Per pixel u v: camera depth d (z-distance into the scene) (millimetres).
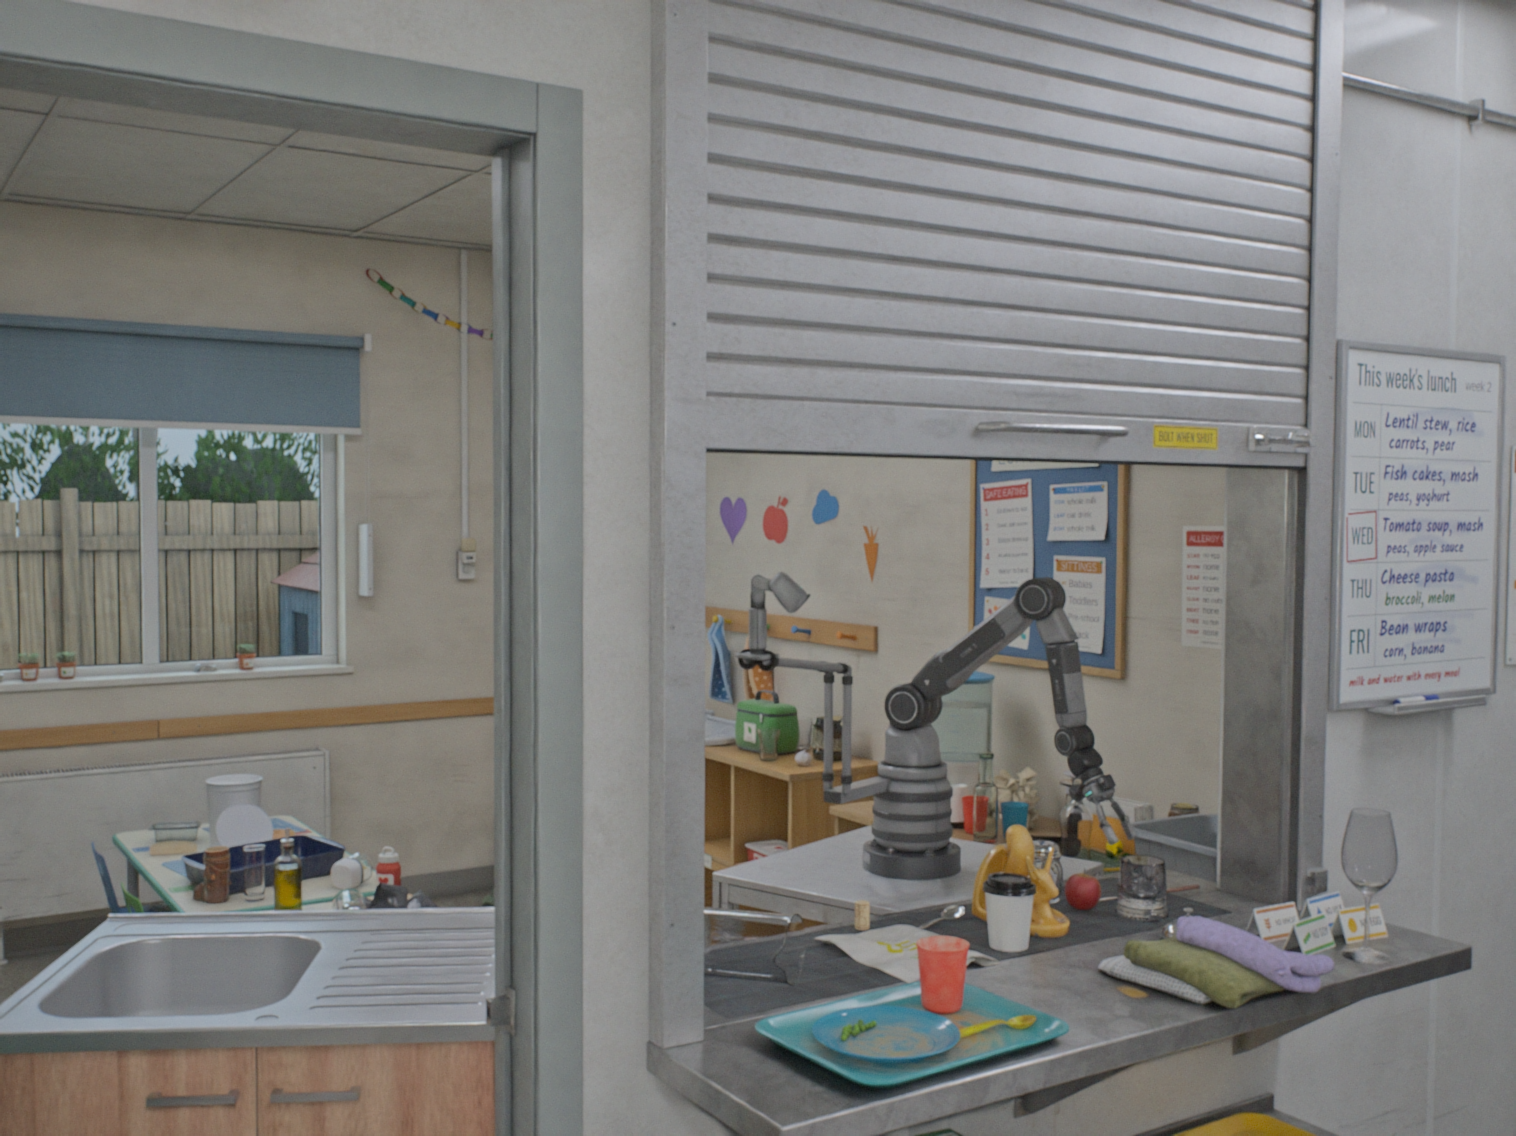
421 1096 2206
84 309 5290
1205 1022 2030
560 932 1841
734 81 1903
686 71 1848
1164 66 2320
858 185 2012
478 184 4846
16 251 5166
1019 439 2187
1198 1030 2023
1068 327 2231
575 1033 1858
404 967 2447
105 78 1547
